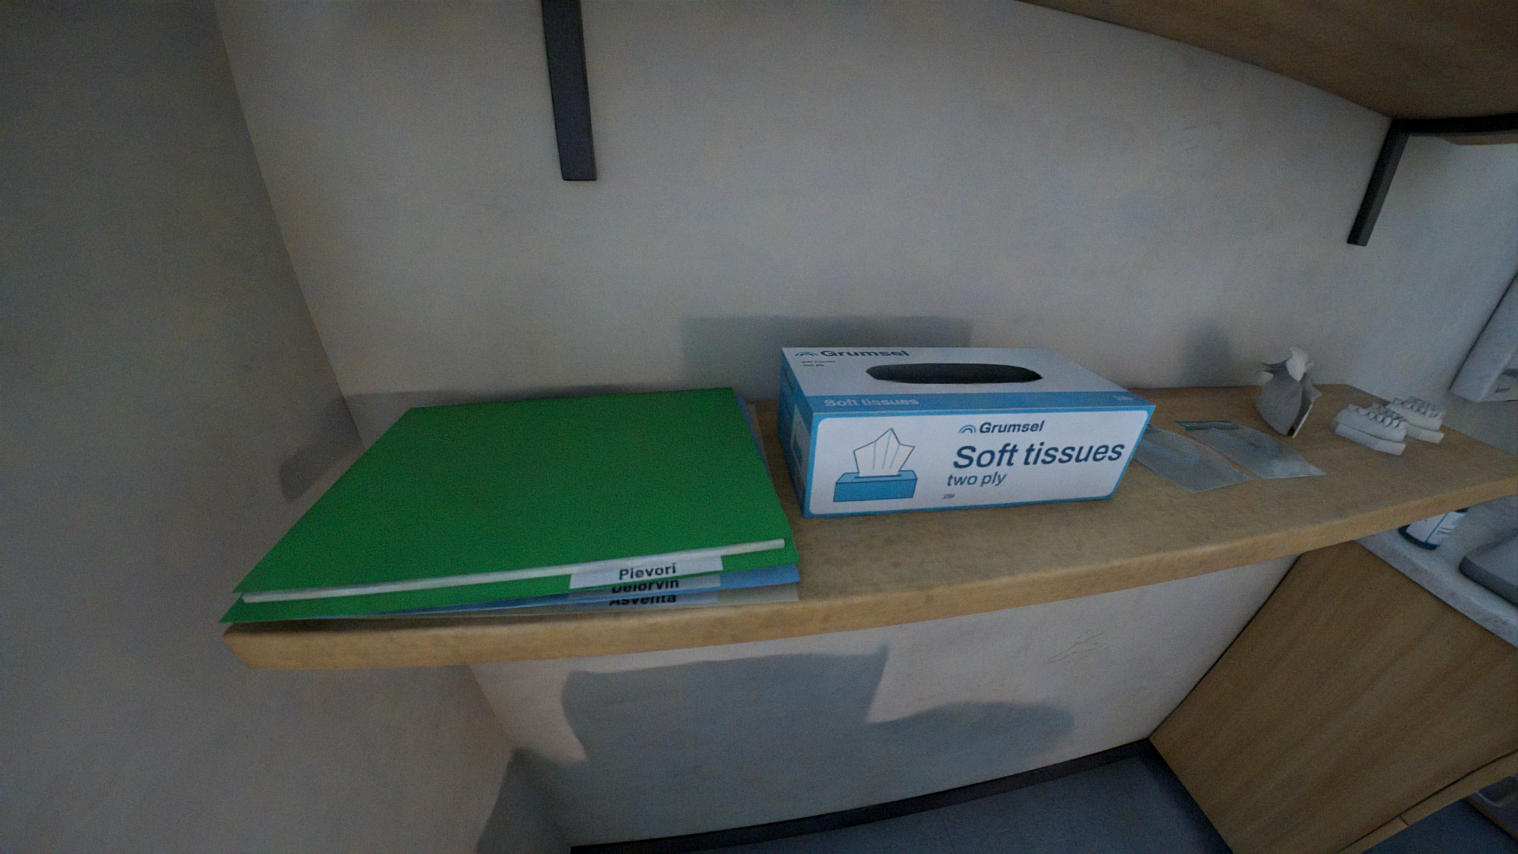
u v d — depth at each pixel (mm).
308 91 278
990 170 369
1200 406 462
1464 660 504
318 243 325
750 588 234
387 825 383
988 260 407
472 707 573
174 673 221
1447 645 527
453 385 395
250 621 185
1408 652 580
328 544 225
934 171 364
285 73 270
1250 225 422
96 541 189
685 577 224
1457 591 517
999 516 290
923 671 729
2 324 152
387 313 358
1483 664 482
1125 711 974
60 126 169
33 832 145
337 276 338
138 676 201
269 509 302
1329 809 663
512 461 303
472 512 254
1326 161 396
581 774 750
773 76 318
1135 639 803
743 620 225
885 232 383
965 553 260
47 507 168
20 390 159
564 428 347
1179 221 411
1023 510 296
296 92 277
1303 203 417
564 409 376
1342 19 225
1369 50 253
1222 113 364
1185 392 497
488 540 234
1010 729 903
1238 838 830
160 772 202
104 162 191
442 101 296
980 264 408
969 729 869
